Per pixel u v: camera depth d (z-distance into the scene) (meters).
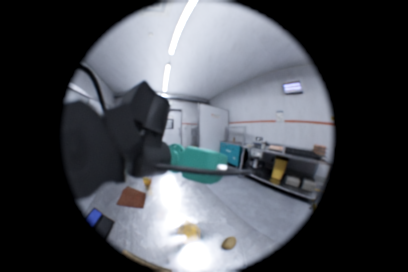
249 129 2.061
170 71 1.670
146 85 0.062
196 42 0.779
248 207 0.703
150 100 0.073
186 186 0.384
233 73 1.660
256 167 1.434
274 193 0.741
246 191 1.064
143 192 0.279
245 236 0.076
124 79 1.379
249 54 0.821
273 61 0.655
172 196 0.298
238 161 1.860
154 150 0.080
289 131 0.968
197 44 0.832
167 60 1.224
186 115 3.585
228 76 1.850
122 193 0.213
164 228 0.127
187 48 0.933
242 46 0.680
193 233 0.123
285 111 1.008
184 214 0.204
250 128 2.026
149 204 0.219
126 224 0.078
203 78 2.099
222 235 0.106
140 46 0.572
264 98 1.479
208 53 1.072
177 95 3.268
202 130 2.256
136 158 0.060
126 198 0.197
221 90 2.834
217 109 2.458
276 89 1.084
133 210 0.156
